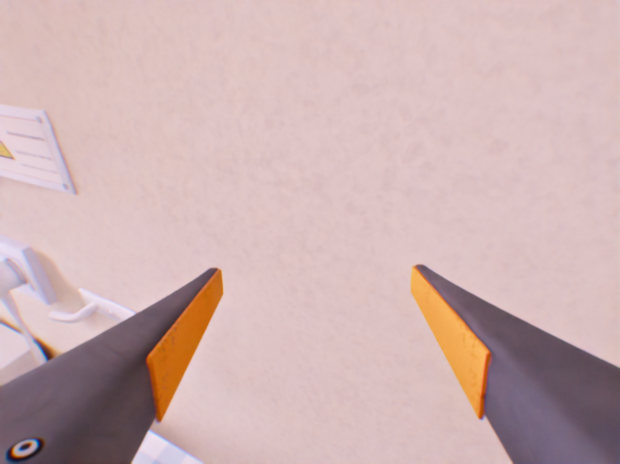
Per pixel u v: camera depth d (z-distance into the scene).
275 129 0.217
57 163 0.332
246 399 0.386
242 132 0.229
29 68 0.292
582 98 0.147
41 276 0.466
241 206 0.259
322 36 0.181
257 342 0.328
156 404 0.087
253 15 0.191
